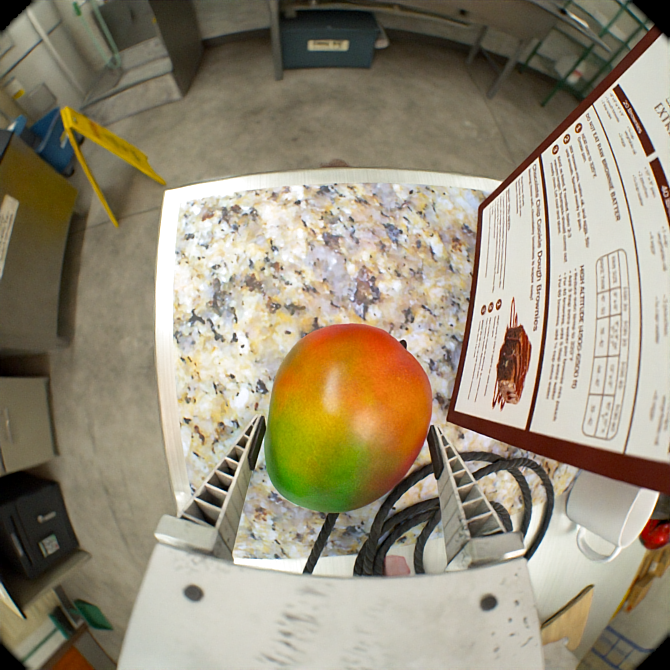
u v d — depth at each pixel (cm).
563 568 22.9
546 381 12.8
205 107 122.0
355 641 5.5
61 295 109.1
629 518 17.2
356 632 5.8
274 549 21.9
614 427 7.6
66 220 94.6
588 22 53.1
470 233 25.4
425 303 24.5
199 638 5.0
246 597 6.7
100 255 112.1
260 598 6.7
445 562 22.6
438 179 25.9
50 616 55.9
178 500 21.9
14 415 73.9
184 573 7.0
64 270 110.2
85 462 102.8
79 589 91.0
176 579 6.7
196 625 5.4
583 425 9.4
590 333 10.2
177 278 23.5
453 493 12.4
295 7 89.3
